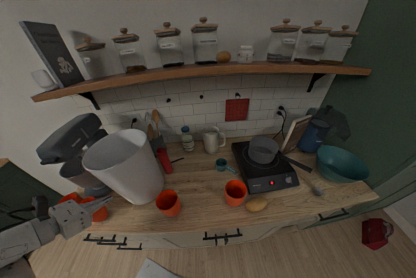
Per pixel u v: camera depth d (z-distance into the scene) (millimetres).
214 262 987
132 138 558
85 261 979
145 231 461
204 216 501
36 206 221
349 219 1110
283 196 539
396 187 585
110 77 486
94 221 449
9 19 363
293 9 450
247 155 685
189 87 661
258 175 576
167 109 739
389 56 389
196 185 622
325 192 528
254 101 740
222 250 1055
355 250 900
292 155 735
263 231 755
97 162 459
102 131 628
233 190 538
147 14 443
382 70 424
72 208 307
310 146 695
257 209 474
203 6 441
